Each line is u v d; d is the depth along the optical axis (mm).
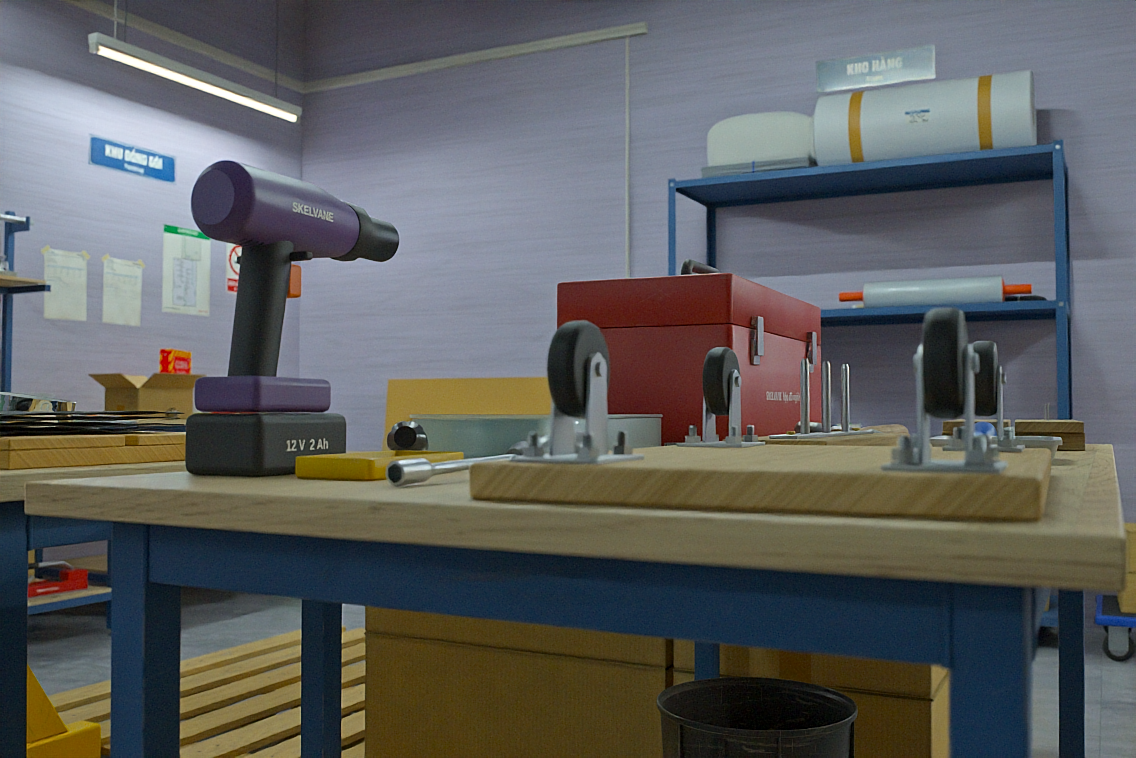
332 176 5829
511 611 520
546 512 472
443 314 5466
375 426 5639
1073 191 4141
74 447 803
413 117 5594
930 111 3994
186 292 5169
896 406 4423
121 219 4831
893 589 438
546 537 472
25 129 4398
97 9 4687
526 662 1772
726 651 1616
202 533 615
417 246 5554
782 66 4693
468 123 5436
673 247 4364
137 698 634
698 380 1131
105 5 4726
